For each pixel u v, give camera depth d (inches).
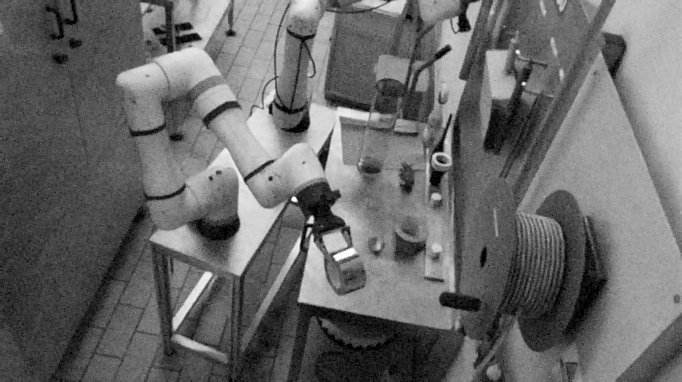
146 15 174.79
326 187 60.08
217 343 102.34
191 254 78.15
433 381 79.56
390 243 79.20
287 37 80.96
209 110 66.50
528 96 59.22
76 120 79.44
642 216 33.61
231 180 75.81
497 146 61.98
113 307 104.29
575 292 35.01
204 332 103.48
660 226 31.62
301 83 85.55
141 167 68.86
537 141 48.24
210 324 104.77
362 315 70.65
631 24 43.53
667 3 38.91
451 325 70.75
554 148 49.34
